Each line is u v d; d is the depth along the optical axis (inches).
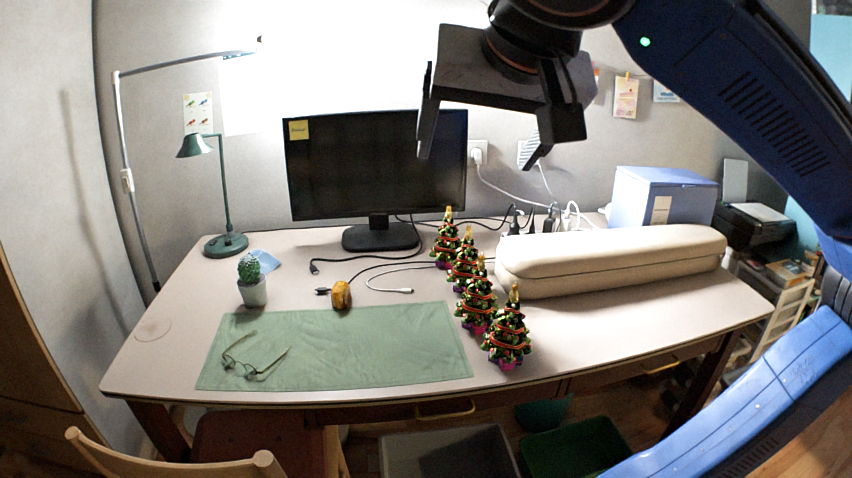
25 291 23.34
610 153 50.93
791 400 9.69
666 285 34.48
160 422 25.02
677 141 51.72
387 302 32.91
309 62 36.90
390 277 36.71
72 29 27.20
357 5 38.35
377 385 24.04
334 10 38.17
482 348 25.38
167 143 40.78
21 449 31.02
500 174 49.89
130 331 43.51
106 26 32.04
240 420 31.59
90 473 35.50
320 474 27.37
